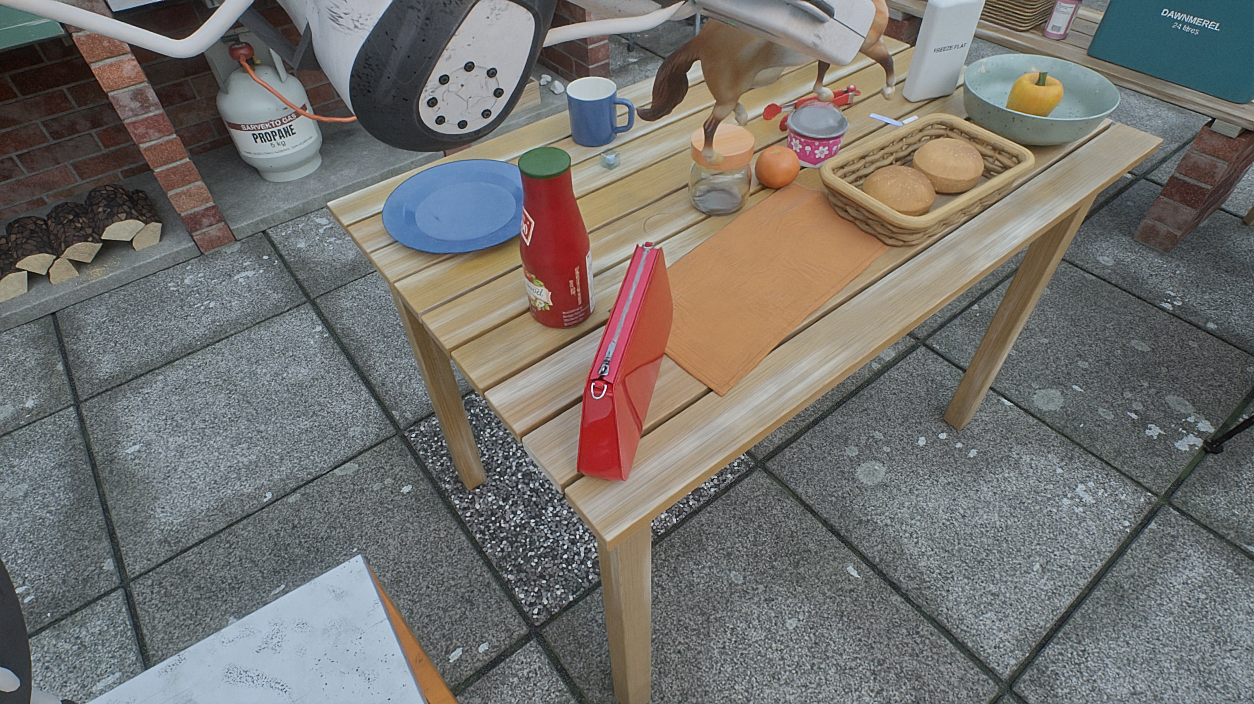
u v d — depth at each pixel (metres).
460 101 0.314
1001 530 1.418
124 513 1.505
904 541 1.407
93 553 1.440
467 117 0.324
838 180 0.910
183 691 0.603
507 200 0.997
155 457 1.607
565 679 1.249
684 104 1.195
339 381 1.757
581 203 0.996
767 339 0.792
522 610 1.340
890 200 0.901
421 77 0.290
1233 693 1.194
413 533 1.453
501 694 1.225
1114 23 1.882
